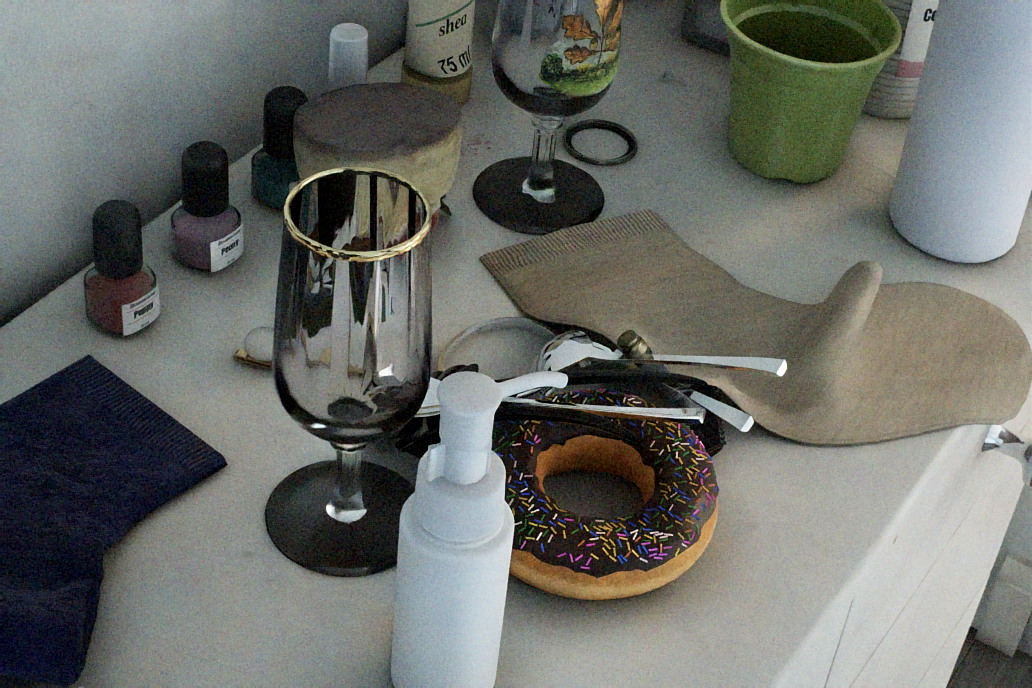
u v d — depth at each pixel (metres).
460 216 0.937
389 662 0.718
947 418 0.850
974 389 0.866
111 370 0.829
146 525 0.760
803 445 0.831
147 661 0.707
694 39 1.087
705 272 0.910
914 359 0.880
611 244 0.926
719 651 0.736
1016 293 0.930
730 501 0.801
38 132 0.838
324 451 0.803
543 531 0.735
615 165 0.982
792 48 1.004
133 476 0.771
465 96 1.008
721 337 0.879
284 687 0.704
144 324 0.847
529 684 0.715
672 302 0.891
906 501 0.810
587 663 0.726
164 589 0.735
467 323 0.875
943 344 0.890
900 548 0.890
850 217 0.966
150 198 0.938
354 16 1.031
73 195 0.881
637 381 0.756
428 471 0.630
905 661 1.100
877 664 0.999
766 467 0.818
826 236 0.952
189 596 0.734
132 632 0.717
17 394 0.812
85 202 0.892
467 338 0.866
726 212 0.959
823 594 0.764
